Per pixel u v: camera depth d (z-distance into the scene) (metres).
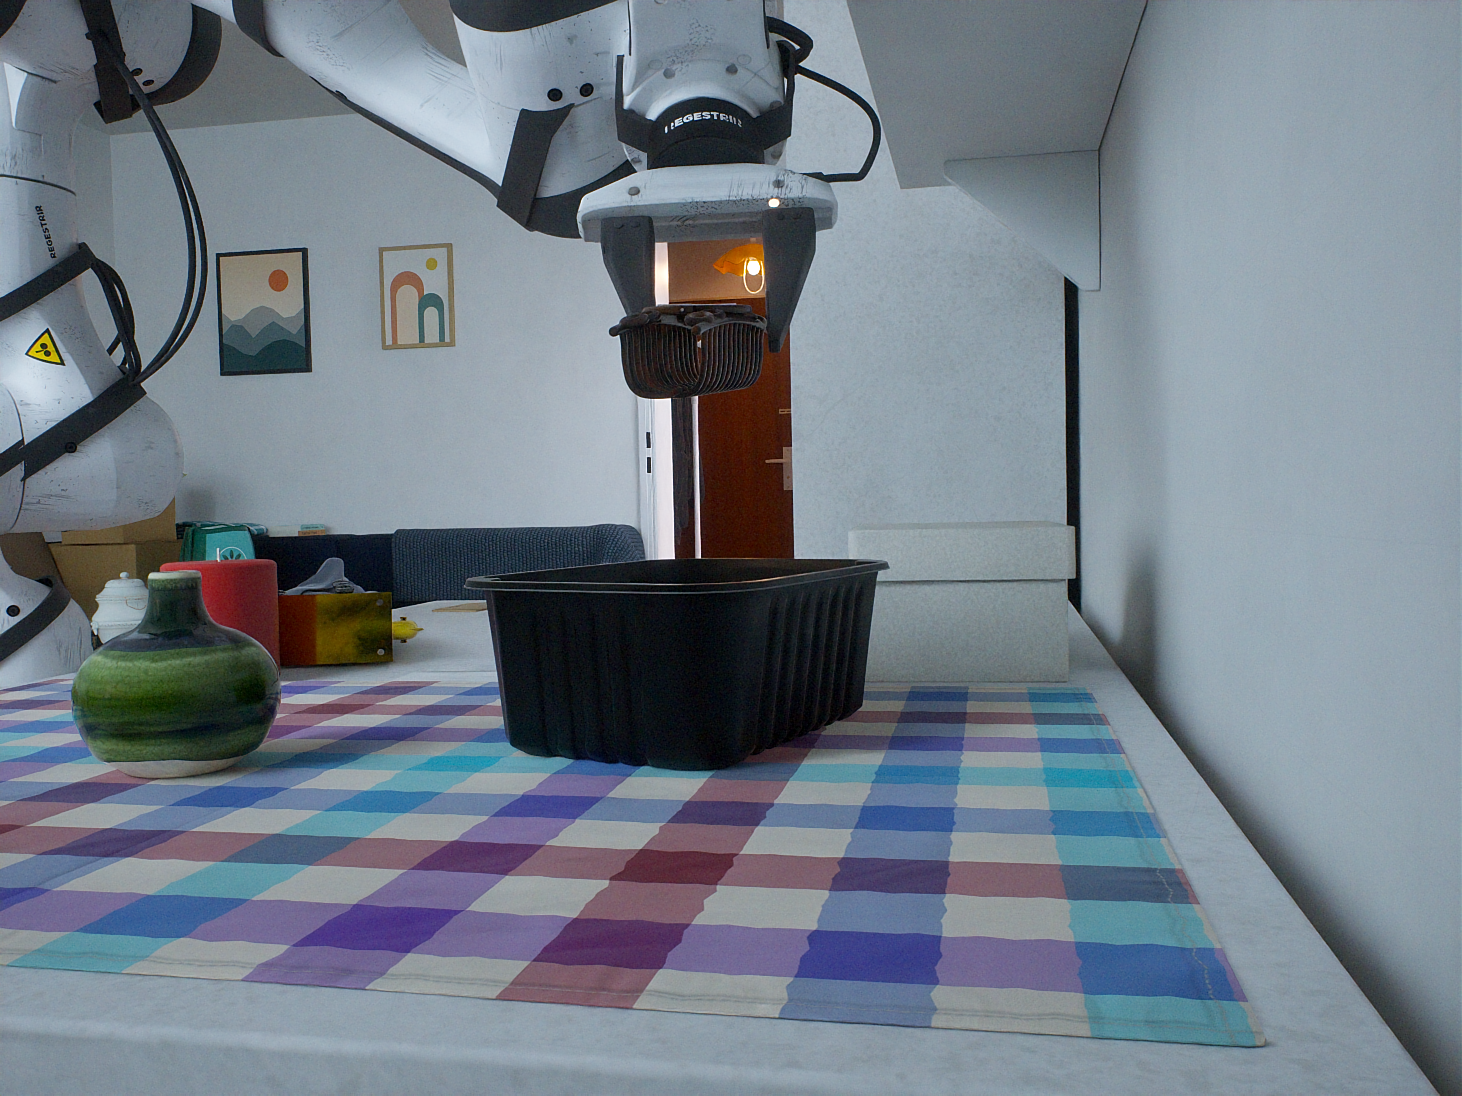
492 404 5.140
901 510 1.394
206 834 0.421
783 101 0.644
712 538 7.280
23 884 0.369
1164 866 0.365
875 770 0.498
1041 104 0.962
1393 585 0.317
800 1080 0.240
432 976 0.292
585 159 0.728
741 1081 0.242
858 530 0.732
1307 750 0.405
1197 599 0.615
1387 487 0.321
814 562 0.651
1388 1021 0.325
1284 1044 0.249
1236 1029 0.254
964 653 0.729
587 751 0.518
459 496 5.185
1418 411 0.297
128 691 0.488
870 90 1.381
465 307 5.145
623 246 0.595
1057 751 0.528
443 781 0.494
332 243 5.249
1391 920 0.322
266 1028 0.267
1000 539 0.719
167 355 0.882
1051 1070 0.240
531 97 0.690
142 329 5.441
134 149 5.412
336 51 0.788
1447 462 0.279
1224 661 0.546
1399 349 0.310
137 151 5.410
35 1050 0.273
